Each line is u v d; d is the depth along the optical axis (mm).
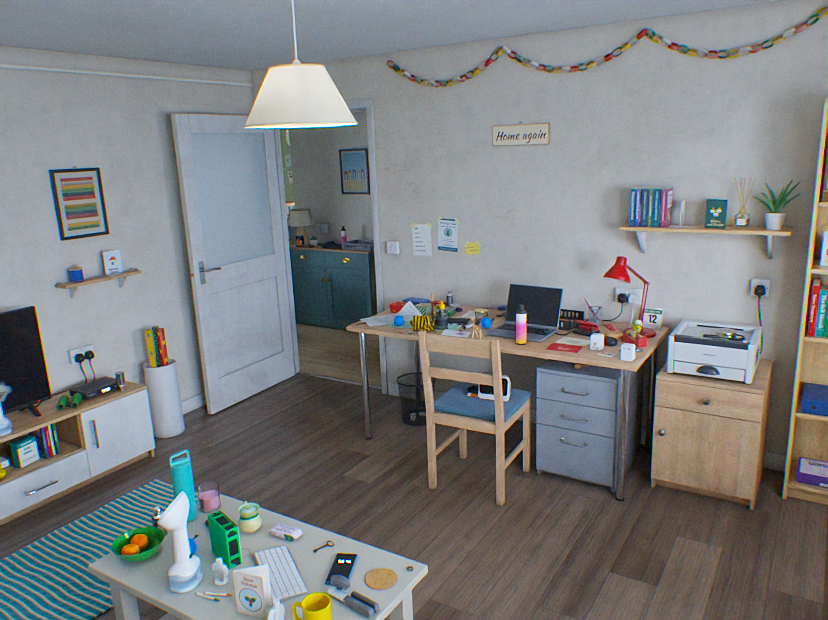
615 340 3363
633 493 3378
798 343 3364
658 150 3508
